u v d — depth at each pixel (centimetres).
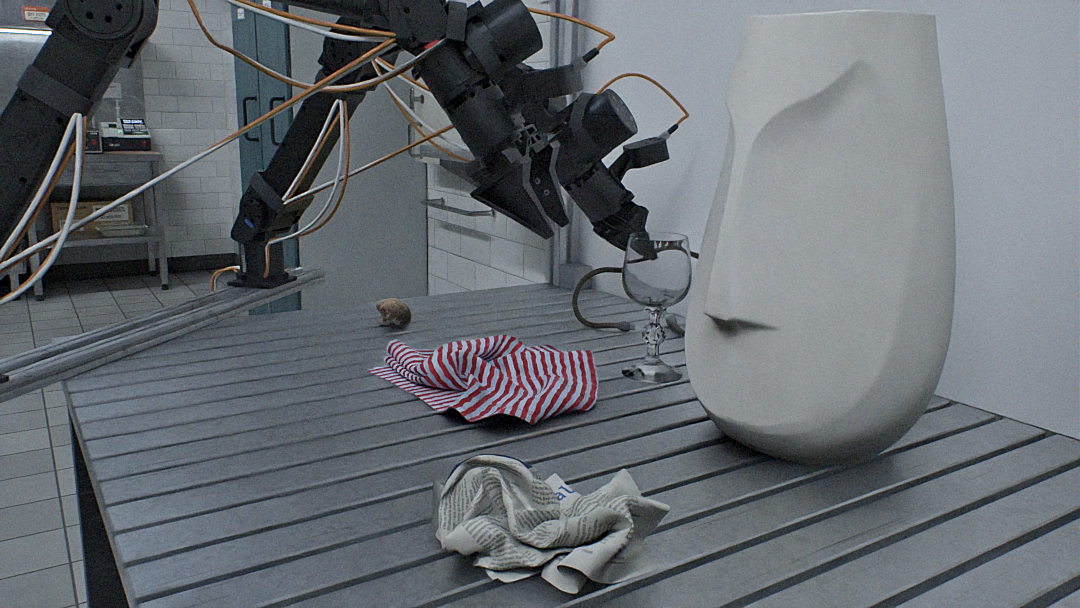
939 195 62.8
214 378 86.5
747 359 66.4
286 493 62.2
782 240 63.9
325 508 59.3
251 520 57.5
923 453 71.3
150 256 524.0
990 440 74.6
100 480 63.6
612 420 77.2
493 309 118.4
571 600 48.9
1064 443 74.3
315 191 112.5
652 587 50.4
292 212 119.6
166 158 525.7
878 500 62.5
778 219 63.9
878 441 66.1
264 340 100.9
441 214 285.5
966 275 82.1
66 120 71.6
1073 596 50.7
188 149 531.4
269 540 54.9
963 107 80.7
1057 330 75.6
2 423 286.8
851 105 61.4
